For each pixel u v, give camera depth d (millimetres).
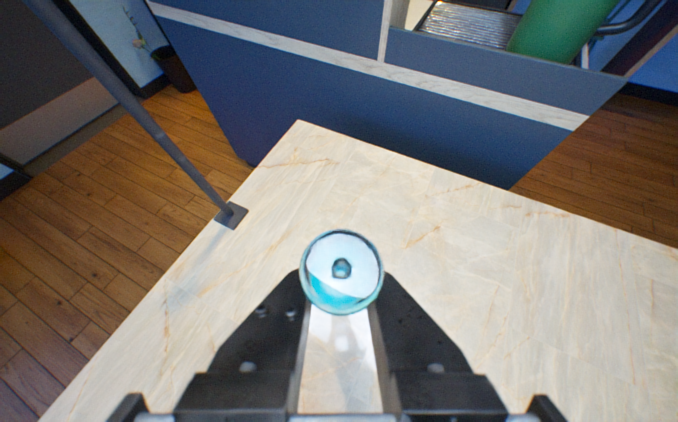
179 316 455
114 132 1815
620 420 372
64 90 1669
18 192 1538
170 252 1319
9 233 1388
